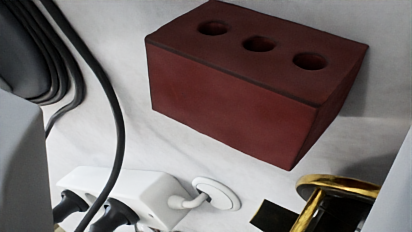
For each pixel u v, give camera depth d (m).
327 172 0.223
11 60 0.317
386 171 0.197
